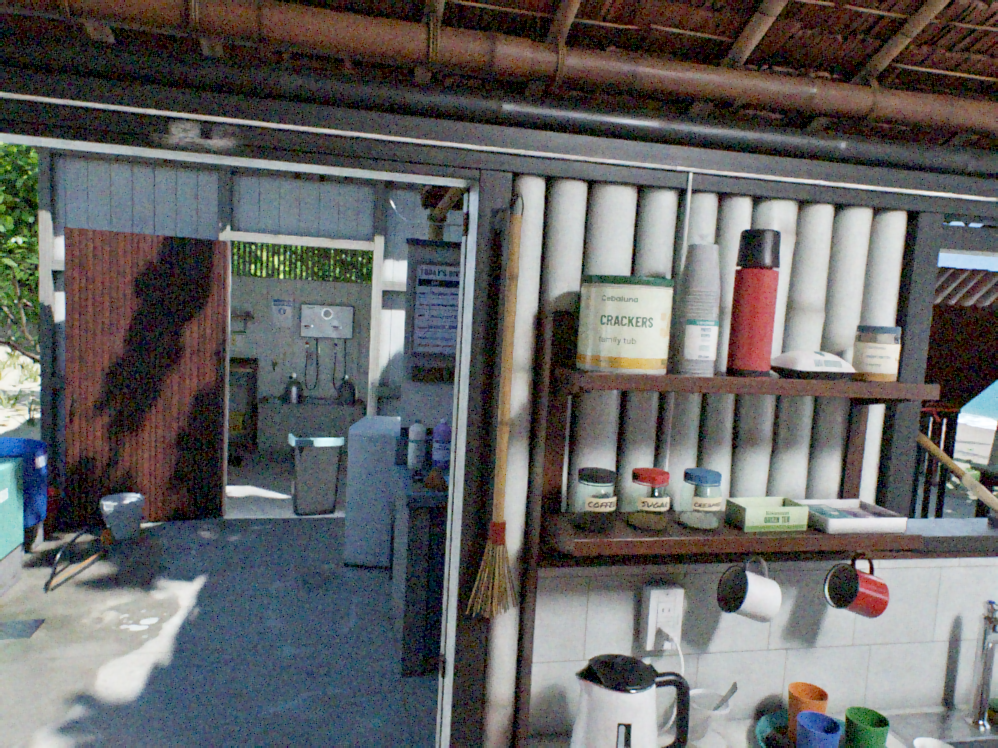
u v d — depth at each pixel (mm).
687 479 1343
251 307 7830
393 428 4482
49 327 5006
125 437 5031
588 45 1417
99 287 4860
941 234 1519
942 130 1557
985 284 1675
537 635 1406
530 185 1326
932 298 1532
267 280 7834
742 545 1293
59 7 1157
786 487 1517
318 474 5490
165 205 5140
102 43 1163
